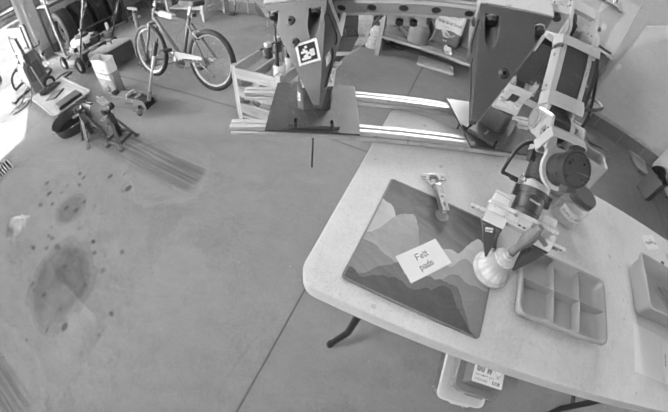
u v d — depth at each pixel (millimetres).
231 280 1217
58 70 2465
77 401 791
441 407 949
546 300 470
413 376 1026
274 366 1019
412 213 577
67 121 1815
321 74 155
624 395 342
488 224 473
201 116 1895
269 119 672
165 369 953
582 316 451
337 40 171
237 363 1010
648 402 321
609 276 514
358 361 1055
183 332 1054
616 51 1805
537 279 501
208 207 1437
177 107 1955
